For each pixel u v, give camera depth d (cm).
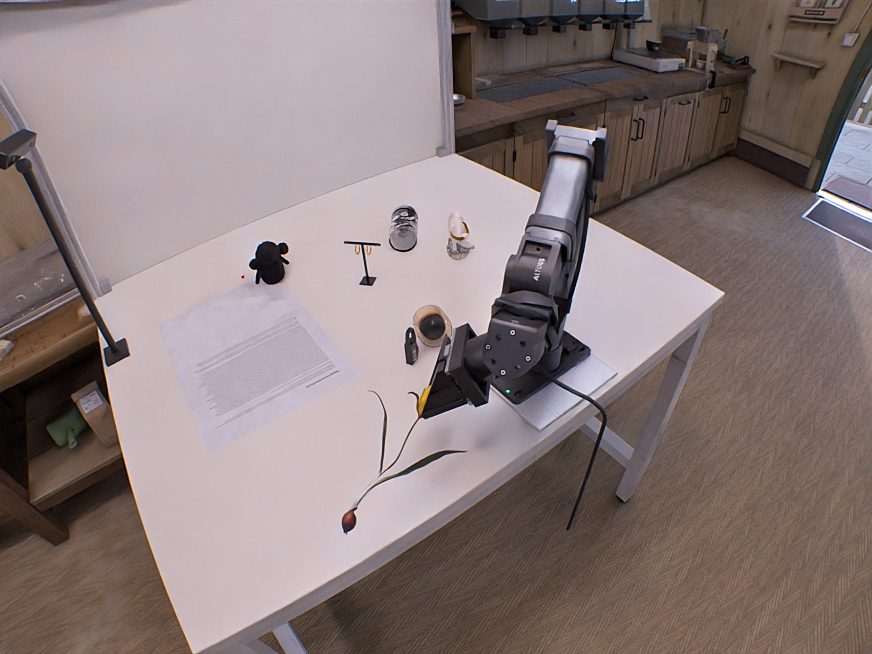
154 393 86.1
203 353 93.8
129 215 109.2
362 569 63.7
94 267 109.3
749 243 275.1
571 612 131.8
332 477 72.4
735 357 204.6
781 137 338.1
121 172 102.1
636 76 265.0
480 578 142.6
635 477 146.2
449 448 75.6
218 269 116.2
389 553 65.8
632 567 140.5
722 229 287.4
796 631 115.5
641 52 280.2
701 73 283.0
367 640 128.6
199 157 113.5
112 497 163.6
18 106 79.6
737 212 304.8
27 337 118.4
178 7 88.9
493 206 131.3
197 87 103.0
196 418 81.4
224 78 106.0
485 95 225.3
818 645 112.0
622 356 88.1
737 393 189.2
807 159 323.4
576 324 95.1
